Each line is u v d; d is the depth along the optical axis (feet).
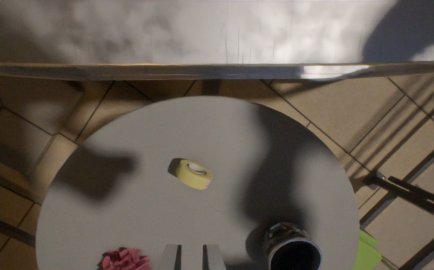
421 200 3.237
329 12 0.928
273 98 3.583
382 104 3.741
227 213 1.276
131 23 0.885
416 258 2.922
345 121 3.770
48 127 3.271
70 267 1.291
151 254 1.310
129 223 1.248
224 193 1.243
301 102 3.632
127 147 1.138
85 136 3.520
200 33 0.912
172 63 0.933
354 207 1.328
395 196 3.615
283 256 1.153
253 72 2.981
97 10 0.865
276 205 1.286
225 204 1.261
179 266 0.335
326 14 0.929
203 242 1.314
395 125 3.853
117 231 1.255
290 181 1.254
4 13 0.850
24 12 0.852
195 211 1.258
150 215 1.245
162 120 1.116
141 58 0.919
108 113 3.456
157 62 0.928
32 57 0.891
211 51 0.932
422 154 4.030
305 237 1.197
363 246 2.549
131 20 0.882
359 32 0.956
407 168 4.082
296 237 1.144
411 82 3.681
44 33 0.873
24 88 3.117
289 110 3.652
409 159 4.038
